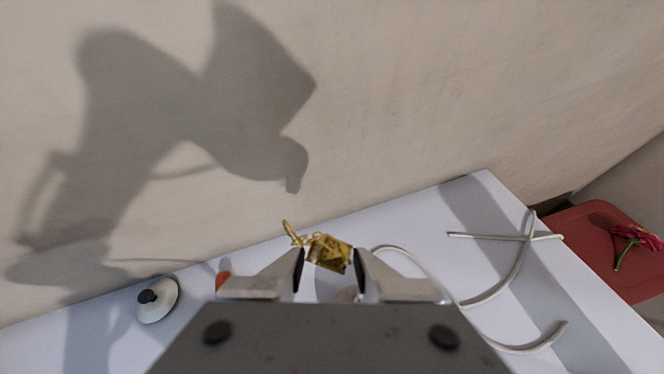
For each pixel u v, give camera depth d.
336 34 0.195
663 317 0.743
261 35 0.179
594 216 0.715
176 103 0.199
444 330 0.050
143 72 0.175
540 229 0.392
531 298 0.334
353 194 0.402
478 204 0.434
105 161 0.220
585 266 0.351
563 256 0.363
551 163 0.567
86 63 0.161
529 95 0.336
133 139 0.212
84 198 0.245
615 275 0.615
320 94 0.234
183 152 0.238
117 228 0.294
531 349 0.297
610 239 0.670
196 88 0.195
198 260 0.418
